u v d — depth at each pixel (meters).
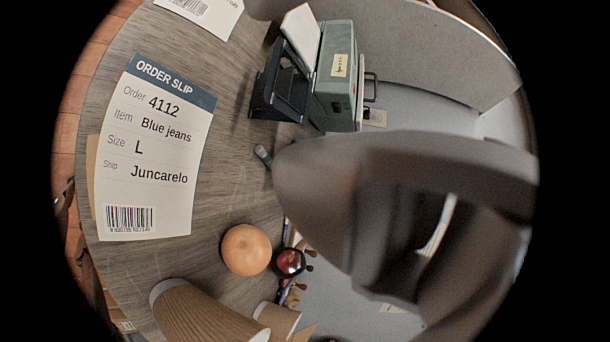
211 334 0.053
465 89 0.225
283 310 0.287
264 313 0.274
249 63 0.158
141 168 0.077
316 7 0.211
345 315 0.494
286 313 0.277
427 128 0.410
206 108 0.125
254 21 0.134
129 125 0.060
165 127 0.091
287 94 0.138
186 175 0.120
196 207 0.136
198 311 0.072
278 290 0.398
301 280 0.596
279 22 0.177
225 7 0.087
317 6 0.207
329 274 0.546
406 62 0.299
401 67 0.332
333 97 0.219
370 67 0.399
